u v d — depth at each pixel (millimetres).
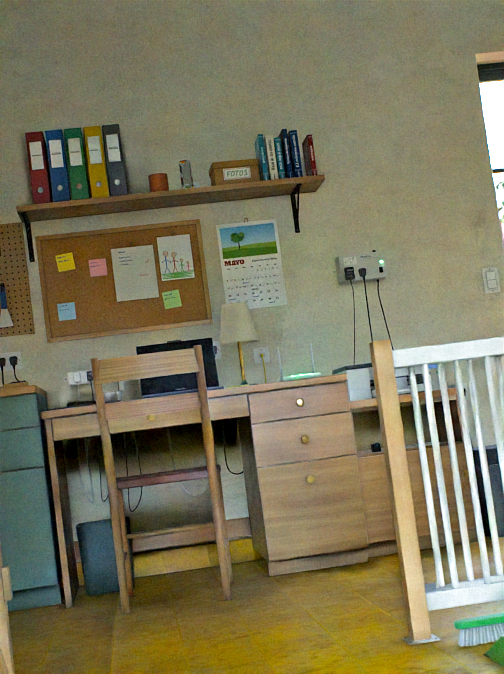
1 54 5065
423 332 5167
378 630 3045
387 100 5248
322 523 4386
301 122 5192
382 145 5226
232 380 5049
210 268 5084
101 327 4991
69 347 4982
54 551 4366
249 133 5160
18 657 3343
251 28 5206
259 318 5088
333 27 5250
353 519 4401
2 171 5018
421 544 4610
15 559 4326
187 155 5118
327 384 4438
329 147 5196
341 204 5178
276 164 4961
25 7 5096
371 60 5257
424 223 5214
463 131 5276
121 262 5024
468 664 2526
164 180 4940
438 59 5294
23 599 4371
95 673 2962
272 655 2899
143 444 4980
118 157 4836
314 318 5116
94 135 4834
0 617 2721
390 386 2879
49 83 5077
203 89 5154
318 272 5138
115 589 4521
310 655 2839
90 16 5126
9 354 4942
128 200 4828
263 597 3883
